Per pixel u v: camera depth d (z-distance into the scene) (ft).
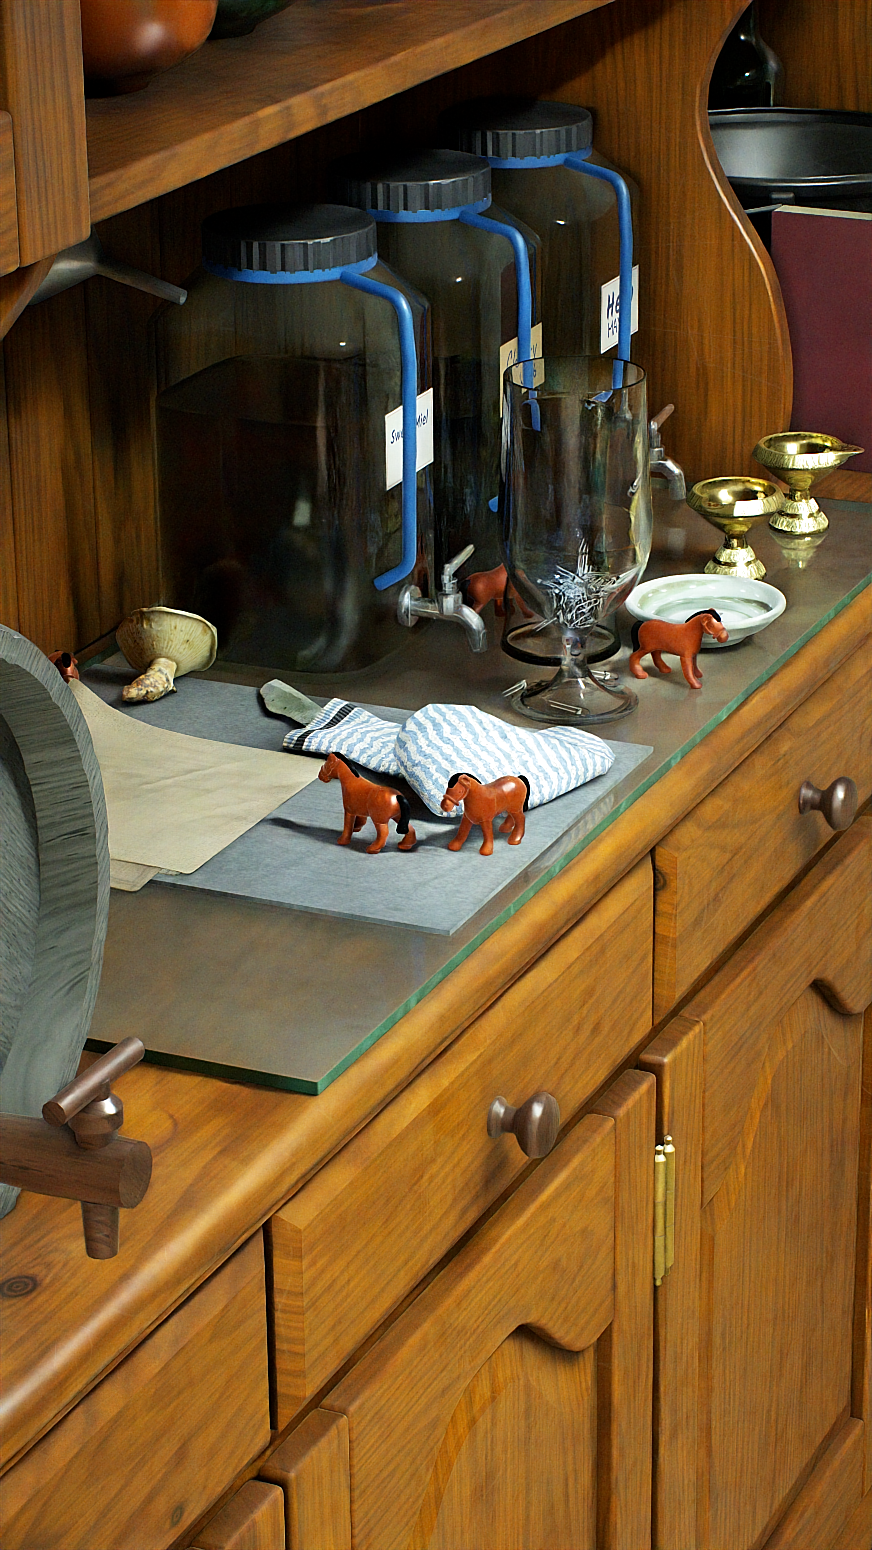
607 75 8.148
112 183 5.302
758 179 8.566
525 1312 6.617
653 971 7.070
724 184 8.152
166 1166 5.355
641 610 7.295
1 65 4.885
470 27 6.364
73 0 4.994
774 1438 8.197
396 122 8.399
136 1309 5.031
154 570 7.667
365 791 6.332
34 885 4.905
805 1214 8.169
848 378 8.448
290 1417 5.768
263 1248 5.575
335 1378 6.047
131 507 7.537
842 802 7.603
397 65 6.112
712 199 8.144
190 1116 5.503
